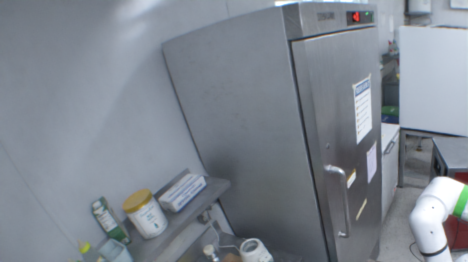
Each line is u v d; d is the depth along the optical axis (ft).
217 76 2.806
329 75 2.783
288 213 4.030
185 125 3.699
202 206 3.319
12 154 1.490
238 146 3.487
